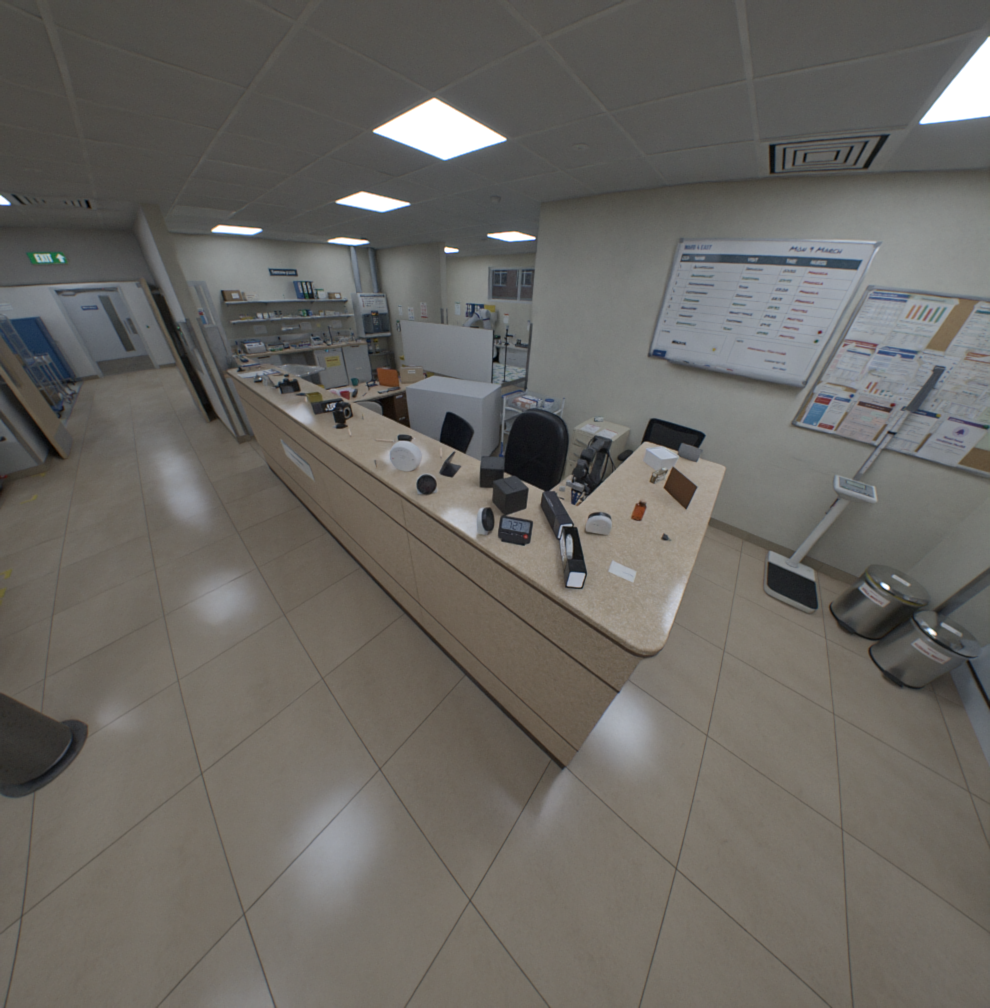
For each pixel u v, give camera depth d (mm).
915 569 2005
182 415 4875
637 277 2493
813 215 1710
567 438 1930
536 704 1220
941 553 1845
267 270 5023
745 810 1230
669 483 1249
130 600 1946
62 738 1218
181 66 975
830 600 2208
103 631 1747
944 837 1118
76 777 1176
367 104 1299
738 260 2029
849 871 1056
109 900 916
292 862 1058
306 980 837
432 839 1144
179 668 1615
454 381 3608
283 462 2711
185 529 2570
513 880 1059
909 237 1496
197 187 2295
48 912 875
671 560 928
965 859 1061
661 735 1476
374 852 1102
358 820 1176
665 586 842
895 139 1157
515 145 1680
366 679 1648
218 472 3390
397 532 1456
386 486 1269
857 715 1540
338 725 1457
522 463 2191
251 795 1208
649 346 2657
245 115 1338
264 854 1067
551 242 2823
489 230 4093
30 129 1253
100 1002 759
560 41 911
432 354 4366
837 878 1043
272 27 844
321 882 1022
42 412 3395
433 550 1258
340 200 2810
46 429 3310
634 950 920
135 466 3436
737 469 2588
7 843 987
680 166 1774
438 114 1382
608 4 760
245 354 4863
